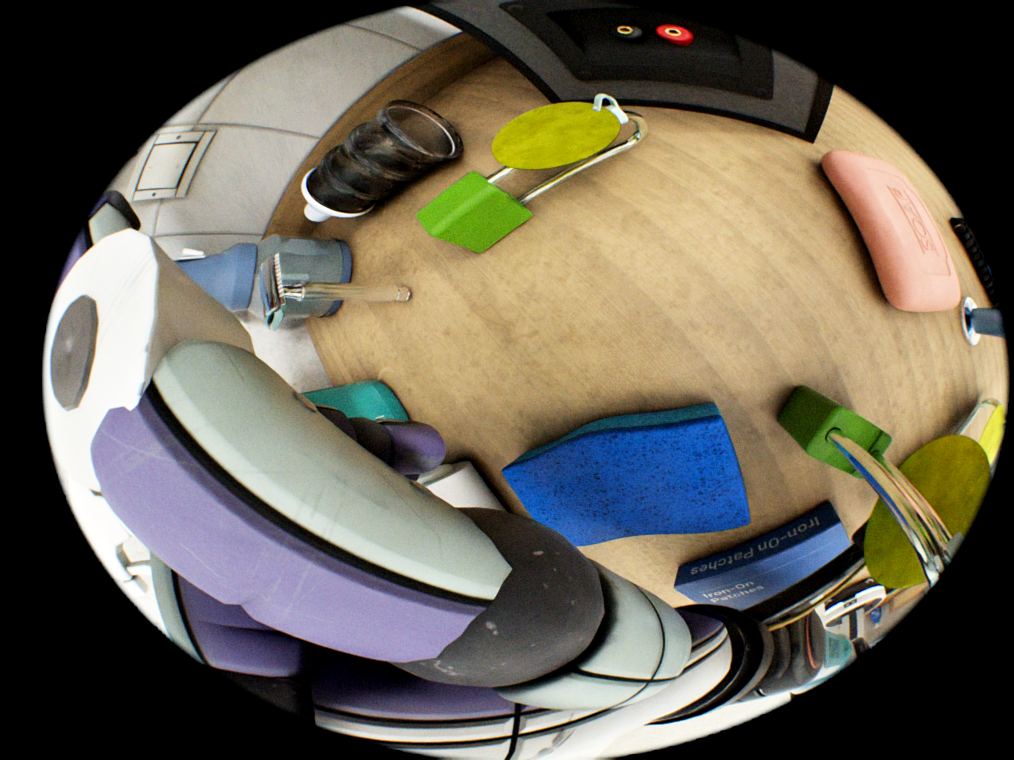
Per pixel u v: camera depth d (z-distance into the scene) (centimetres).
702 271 9.4
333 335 23.2
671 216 9.2
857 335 6.4
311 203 12.3
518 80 8.7
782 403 8.9
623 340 11.7
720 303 9.4
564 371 13.3
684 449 8.9
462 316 15.4
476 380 15.9
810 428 6.2
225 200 11.3
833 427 5.3
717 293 9.4
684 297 10.1
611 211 10.4
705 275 9.4
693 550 11.8
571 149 6.8
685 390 10.9
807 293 7.4
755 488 9.9
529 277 13.0
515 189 12.0
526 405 14.7
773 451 9.3
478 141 12.0
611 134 6.0
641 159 8.7
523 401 14.8
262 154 9.4
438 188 14.2
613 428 10.5
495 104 10.4
